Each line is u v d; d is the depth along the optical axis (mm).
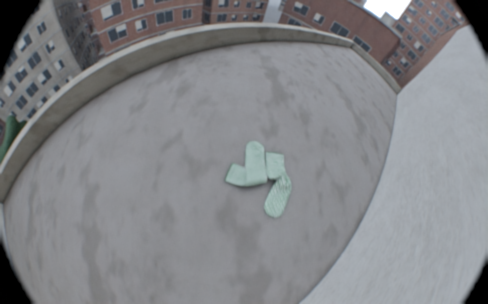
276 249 519
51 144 395
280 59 1102
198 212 521
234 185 593
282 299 427
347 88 1208
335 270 481
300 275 484
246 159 641
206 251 467
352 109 1052
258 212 568
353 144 864
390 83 2115
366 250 440
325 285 437
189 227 490
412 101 1114
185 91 740
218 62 908
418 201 358
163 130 621
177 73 792
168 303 337
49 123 367
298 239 551
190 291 384
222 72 865
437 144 398
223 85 813
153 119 632
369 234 508
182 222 492
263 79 914
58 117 419
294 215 591
